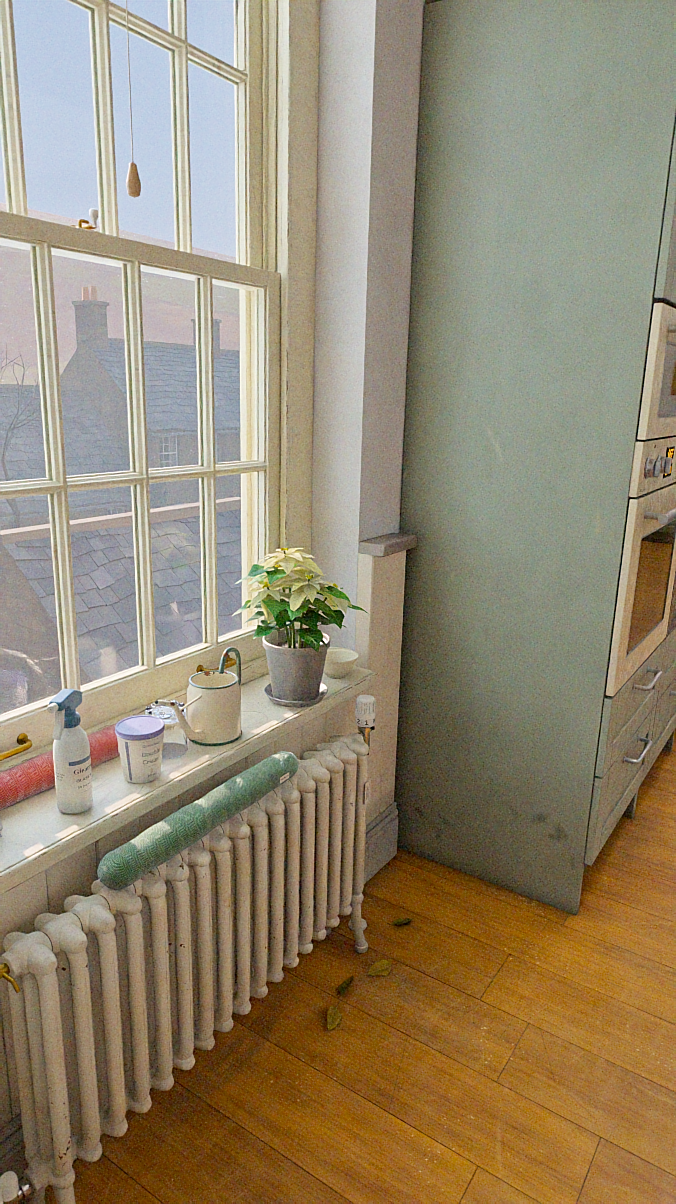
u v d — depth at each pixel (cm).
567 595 184.9
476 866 215.3
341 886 178.0
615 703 187.6
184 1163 134.3
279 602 161.1
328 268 179.9
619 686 188.2
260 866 146.2
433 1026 164.8
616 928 196.7
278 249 174.8
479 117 173.6
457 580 200.4
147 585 158.0
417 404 196.5
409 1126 142.1
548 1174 134.0
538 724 196.0
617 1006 171.5
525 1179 133.0
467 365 187.0
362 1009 168.9
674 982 179.0
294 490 188.9
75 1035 114.8
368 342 179.9
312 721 178.6
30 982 109.3
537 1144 139.3
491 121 172.3
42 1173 116.7
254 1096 147.4
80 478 140.8
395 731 215.6
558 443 178.7
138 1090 127.8
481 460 190.0
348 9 164.5
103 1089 125.3
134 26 140.6
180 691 168.4
